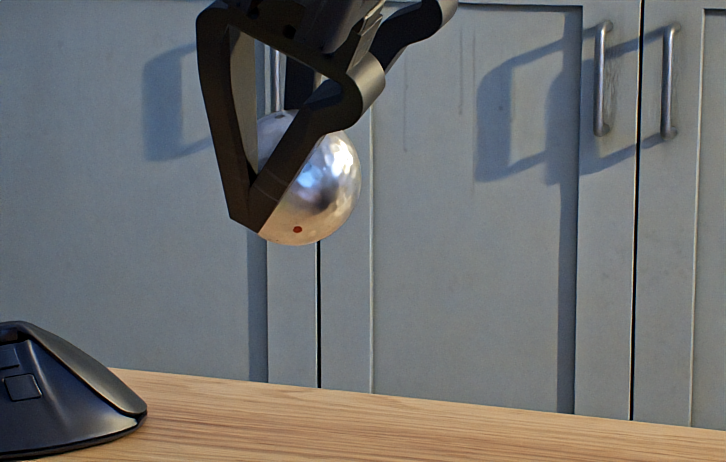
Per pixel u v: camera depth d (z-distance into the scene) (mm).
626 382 1869
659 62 1799
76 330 2081
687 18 1783
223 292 2011
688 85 1794
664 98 1769
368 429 737
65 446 707
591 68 1823
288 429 737
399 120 1907
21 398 707
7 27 2040
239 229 1991
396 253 1935
